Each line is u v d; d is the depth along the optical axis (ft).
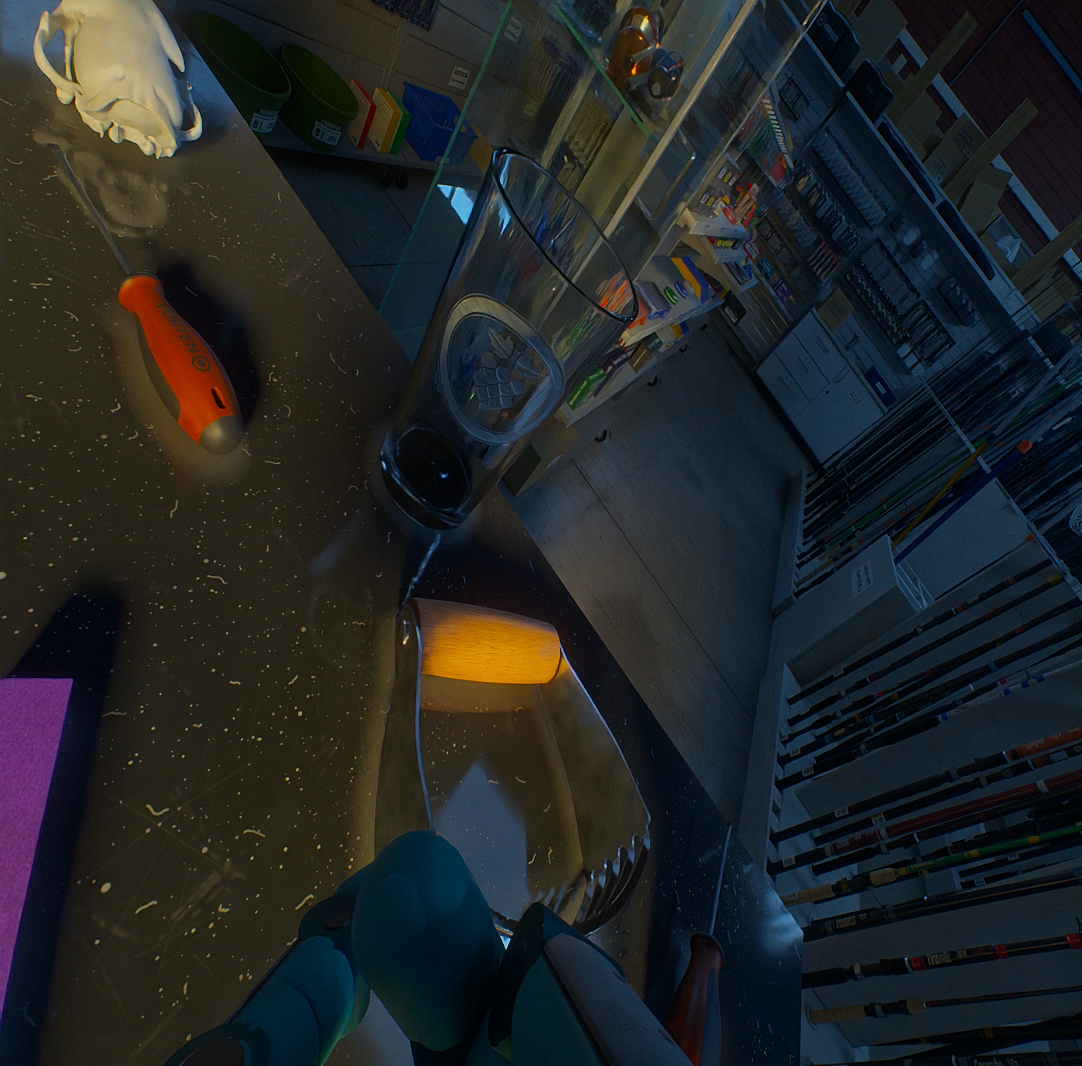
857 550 12.754
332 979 0.362
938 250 17.016
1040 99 19.207
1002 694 5.248
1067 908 4.022
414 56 8.243
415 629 0.771
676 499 10.022
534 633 0.915
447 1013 0.293
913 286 17.087
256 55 6.085
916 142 16.933
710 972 0.849
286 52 6.474
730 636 8.839
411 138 8.673
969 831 10.456
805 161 17.442
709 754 6.901
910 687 7.170
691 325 15.540
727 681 8.081
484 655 0.840
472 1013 0.303
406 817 0.621
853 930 4.652
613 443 9.389
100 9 0.868
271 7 6.177
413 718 0.667
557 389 0.821
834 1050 5.117
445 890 0.294
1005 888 3.986
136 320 0.760
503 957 0.323
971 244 16.071
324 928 0.393
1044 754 5.166
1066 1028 4.225
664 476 10.162
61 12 0.919
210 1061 0.292
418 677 0.709
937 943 4.573
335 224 7.040
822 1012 5.034
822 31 16.096
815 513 12.888
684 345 14.850
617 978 0.253
